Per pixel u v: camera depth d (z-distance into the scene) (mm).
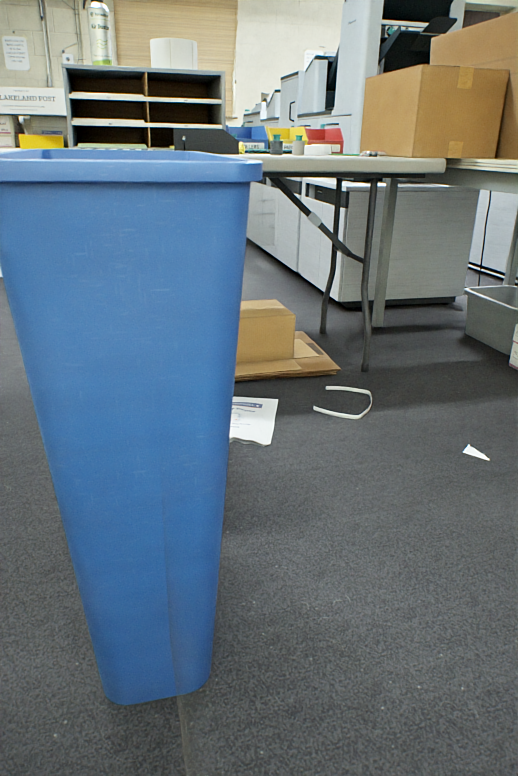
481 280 3549
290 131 2170
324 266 2929
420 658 929
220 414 657
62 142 3000
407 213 2697
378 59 2600
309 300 3022
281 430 1654
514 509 1315
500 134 1843
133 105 2023
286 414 1751
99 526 681
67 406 602
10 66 5419
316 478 1421
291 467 1467
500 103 1781
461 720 830
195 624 797
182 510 700
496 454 1548
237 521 1254
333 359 2204
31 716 823
